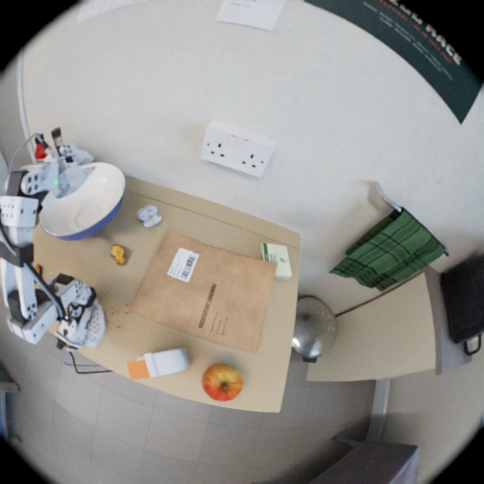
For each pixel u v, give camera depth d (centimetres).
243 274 45.9
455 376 46.3
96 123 37.4
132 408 72.7
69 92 26.6
